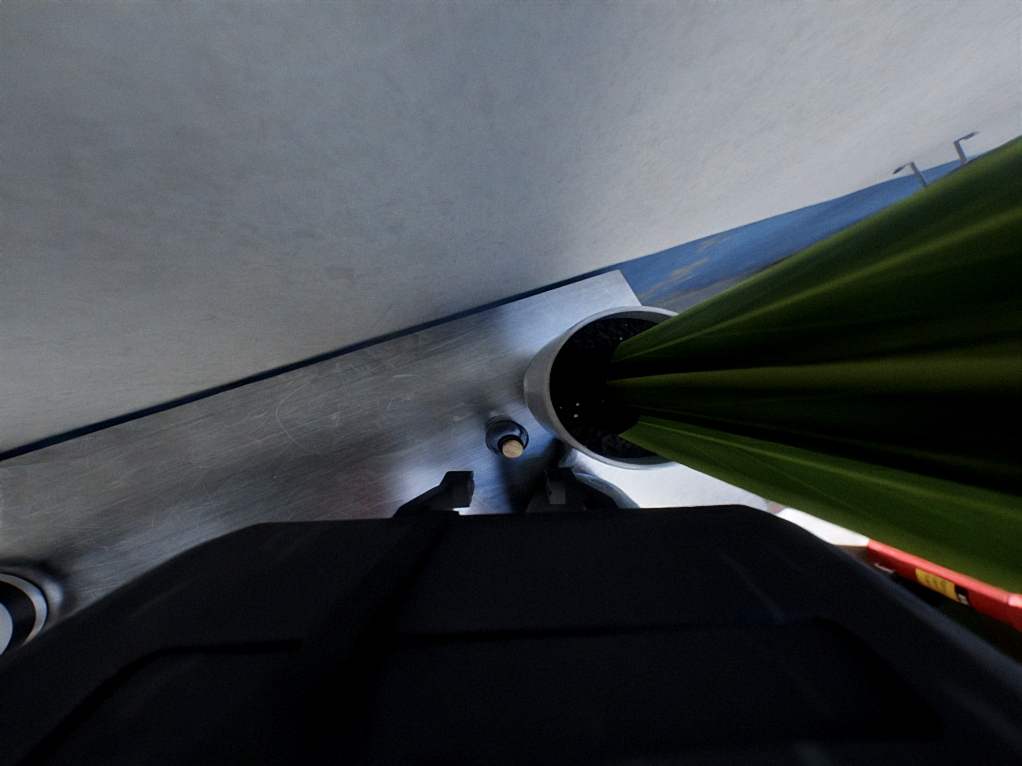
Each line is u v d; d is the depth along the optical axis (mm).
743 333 76
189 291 113
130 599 55
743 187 227
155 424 214
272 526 81
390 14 57
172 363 166
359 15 56
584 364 160
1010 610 1060
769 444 89
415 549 66
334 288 151
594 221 188
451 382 261
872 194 490
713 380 82
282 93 63
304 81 63
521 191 129
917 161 368
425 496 106
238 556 68
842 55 118
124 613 52
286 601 55
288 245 109
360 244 124
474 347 268
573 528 76
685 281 759
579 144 113
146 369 162
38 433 193
